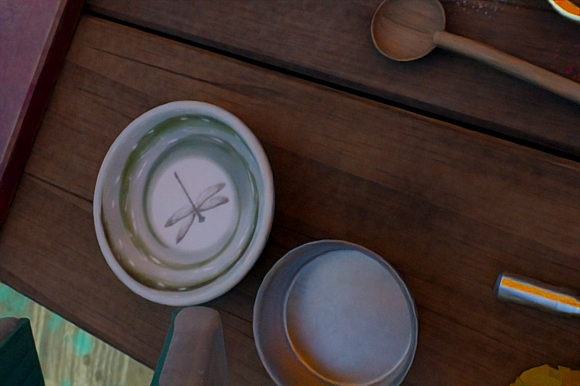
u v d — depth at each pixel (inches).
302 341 9.83
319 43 10.35
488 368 8.83
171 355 4.90
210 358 4.99
